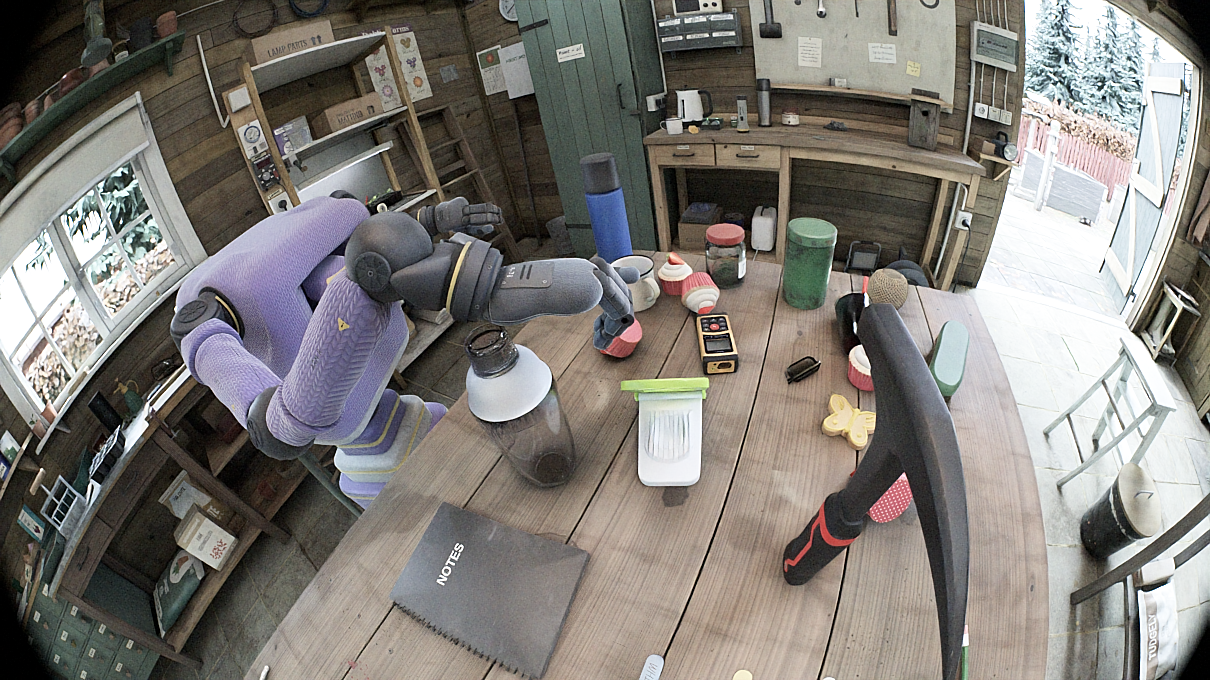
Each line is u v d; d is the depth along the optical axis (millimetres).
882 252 1952
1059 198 2386
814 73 1484
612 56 1575
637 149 1891
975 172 1042
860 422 416
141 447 594
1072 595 416
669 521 385
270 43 821
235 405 305
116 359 683
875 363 168
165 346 935
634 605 318
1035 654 126
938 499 102
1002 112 1021
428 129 2108
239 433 1054
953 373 387
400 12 1574
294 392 268
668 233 2114
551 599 323
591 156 668
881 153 1243
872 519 327
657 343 621
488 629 300
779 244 1804
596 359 616
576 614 317
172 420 732
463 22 2009
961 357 402
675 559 349
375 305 249
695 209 2118
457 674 269
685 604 310
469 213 641
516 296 262
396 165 1979
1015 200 2717
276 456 307
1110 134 2161
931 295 588
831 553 224
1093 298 1324
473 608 319
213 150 967
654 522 387
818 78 1492
